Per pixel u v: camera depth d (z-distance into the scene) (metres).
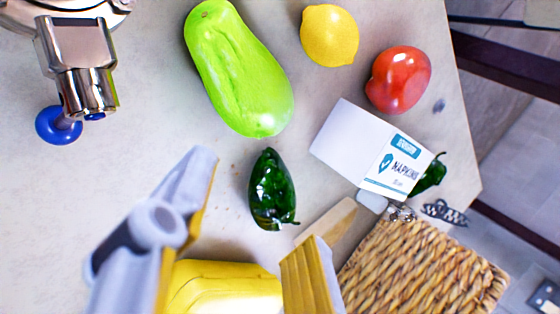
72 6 0.218
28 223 0.348
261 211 0.485
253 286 0.542
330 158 0.538
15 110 0.296
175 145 0.407
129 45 0.324
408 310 0.776
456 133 0.914
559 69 1.280
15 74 0.284
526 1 0.967
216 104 0.360
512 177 3.645
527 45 2.999
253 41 0.340
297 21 0.428
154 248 0.098
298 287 0.166
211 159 0.155
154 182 0.414
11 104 0.292
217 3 0.323
